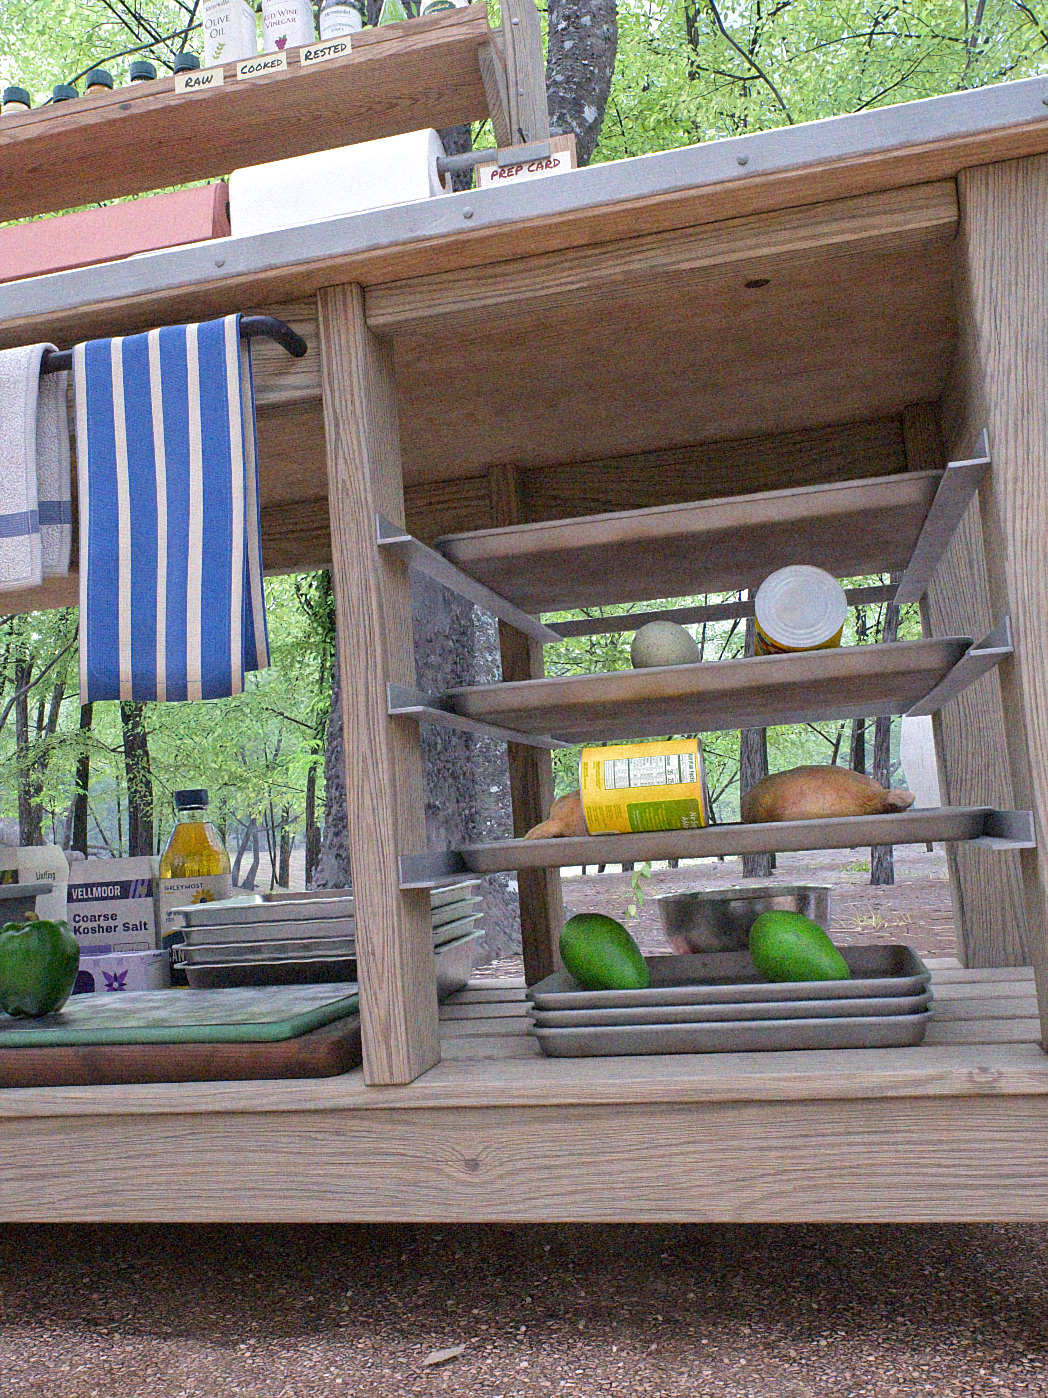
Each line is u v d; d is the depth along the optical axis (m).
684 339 1.197
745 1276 1.078
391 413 1.073
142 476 0.985
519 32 1.620
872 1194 0.875
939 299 1.147
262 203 1.613
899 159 0.891
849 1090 0.877
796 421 1.478
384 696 0.983
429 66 1.588
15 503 1.009
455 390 1.288
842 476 1.495
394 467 1.067
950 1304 0.986
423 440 1.443
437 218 0.966
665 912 1.375
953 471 0.909
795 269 1.060
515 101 1.613
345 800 3.998
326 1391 0.914
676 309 1.125
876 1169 0.876
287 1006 1.131
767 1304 1.013
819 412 1.450
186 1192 0.999
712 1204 0.901
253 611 0.995
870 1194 0.875
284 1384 0.932
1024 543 0.876
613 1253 1.160
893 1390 0.845
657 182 0.926
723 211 0.948
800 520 1.045
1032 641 0.869
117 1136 1.018
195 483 0.966
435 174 1.587
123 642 0.971
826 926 1.353
